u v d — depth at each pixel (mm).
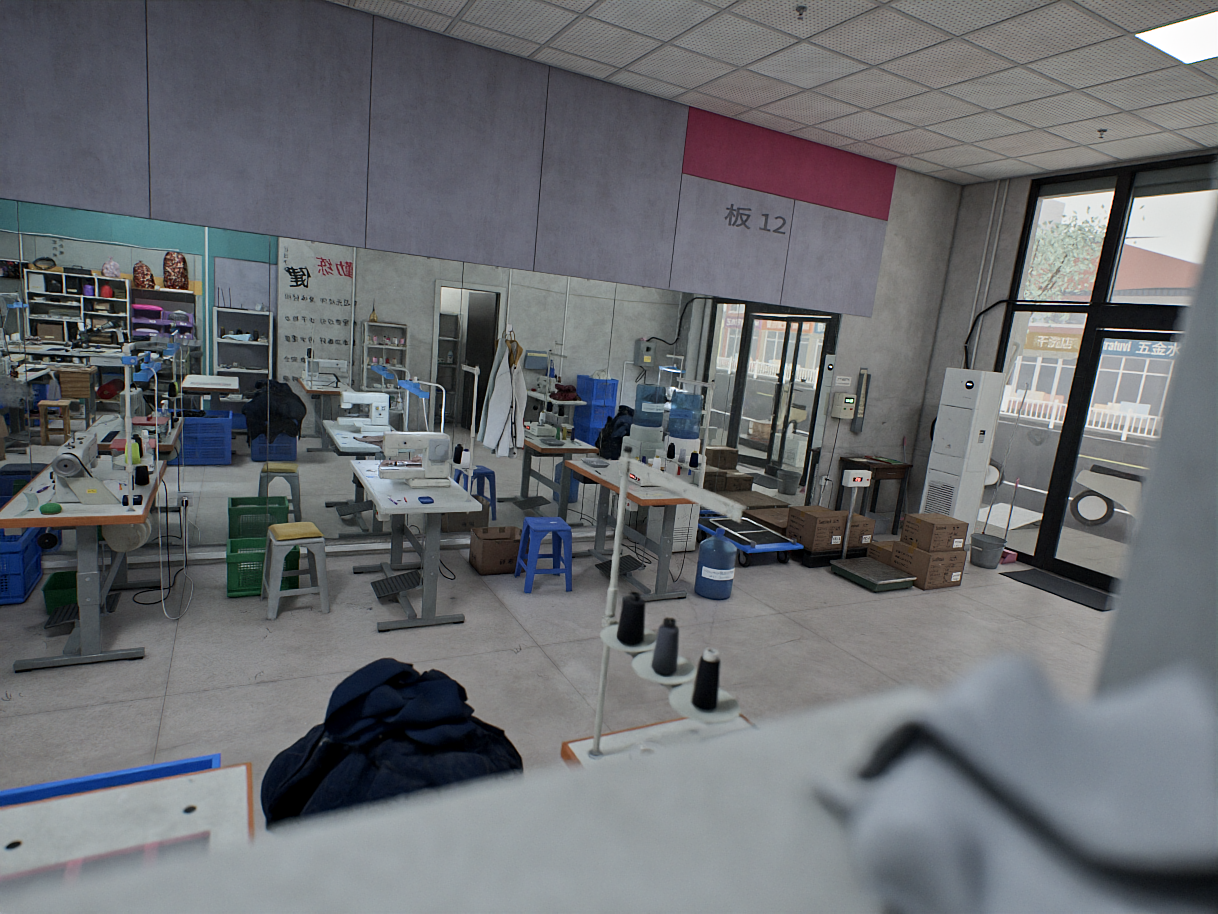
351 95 4478
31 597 3926
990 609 5298
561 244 5333
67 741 2746
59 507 3086
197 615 3911
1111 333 5988
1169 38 3725
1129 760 259
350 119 4504
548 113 5080
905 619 4921
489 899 270
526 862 290
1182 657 399
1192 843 227
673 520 4715
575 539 5936
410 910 262
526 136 5041
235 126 4229
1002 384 6600
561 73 5062
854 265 6734
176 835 1348
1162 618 408
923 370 7508
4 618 3660
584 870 289
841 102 5176
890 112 5292
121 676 3234
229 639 3678
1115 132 5235
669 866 296
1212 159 5375
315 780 1796
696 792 346
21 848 1281
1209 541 388
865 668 4089
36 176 3858
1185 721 249
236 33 4136
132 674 3259
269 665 3460
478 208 4992
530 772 2841
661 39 4395
